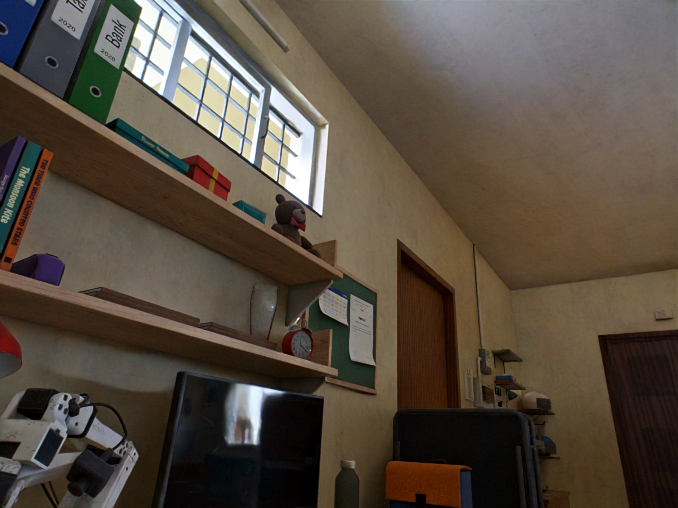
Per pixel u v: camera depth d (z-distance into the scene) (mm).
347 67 2224
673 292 4276
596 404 4282
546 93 2320
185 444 920
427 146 2771
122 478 547
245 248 1330
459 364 3136
